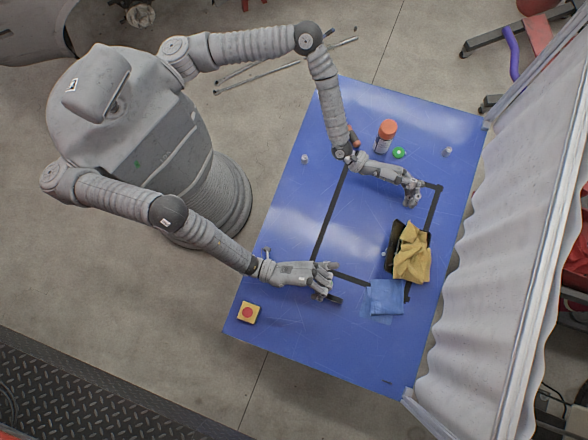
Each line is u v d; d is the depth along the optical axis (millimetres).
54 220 2473
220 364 2243
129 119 1307
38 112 2636
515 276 1007
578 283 1407
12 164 2567
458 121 1695
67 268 2405
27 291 2388
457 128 1688
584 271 1458
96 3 2792
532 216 1034
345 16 2667
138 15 2230
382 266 1584
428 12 2641
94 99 1104
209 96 2596
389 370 1502
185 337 2284
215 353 2257
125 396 942
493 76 2522
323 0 2702
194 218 1180
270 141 2508
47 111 1285
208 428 948
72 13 2785
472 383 1071
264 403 2188
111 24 2750
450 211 1616
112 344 2297
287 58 2624
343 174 1672
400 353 1513
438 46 2585
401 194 1641
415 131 1695
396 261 1490
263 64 2624
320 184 1668
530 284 842
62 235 2450
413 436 2115
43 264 2418
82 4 2797
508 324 987
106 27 2747
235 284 2332
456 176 1645
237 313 1575
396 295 1537
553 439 1627
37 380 948
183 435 906
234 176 2219
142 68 1287
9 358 962
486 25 2599
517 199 1190
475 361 1101
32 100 2658
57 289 2381
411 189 1570
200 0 2753
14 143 2598
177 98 1367
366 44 2616
